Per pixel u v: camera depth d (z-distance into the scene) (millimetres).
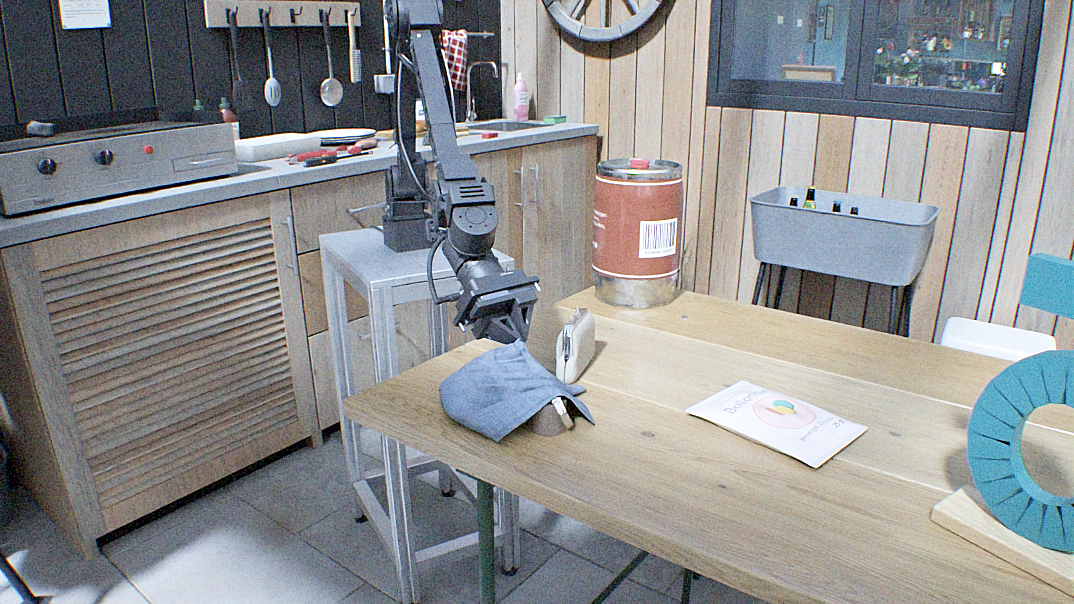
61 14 1889
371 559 1797
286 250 2038
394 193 1461
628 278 1256
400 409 928
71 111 1984
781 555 646
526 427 882
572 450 830
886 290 2666
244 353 2005
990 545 629
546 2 3134
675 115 2995
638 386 986
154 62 2152
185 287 1819
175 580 1699
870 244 2253
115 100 2083
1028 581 590
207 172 1872
